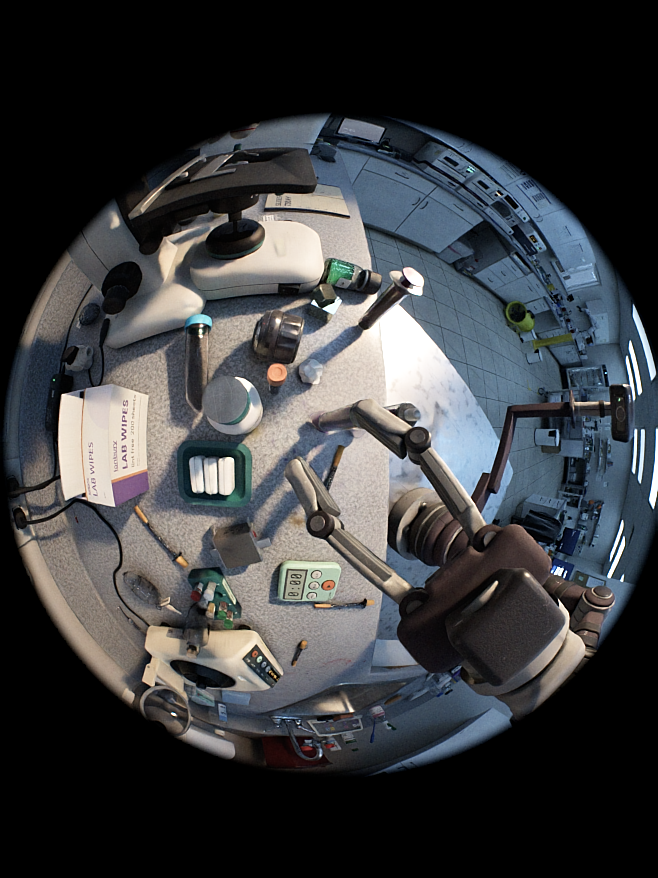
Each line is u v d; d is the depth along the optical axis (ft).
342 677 0.995
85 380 0.441
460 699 1.092
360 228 0.837
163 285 0.461
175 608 0.634
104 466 0.363
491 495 1.833
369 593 0.971
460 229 2.941
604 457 6.871
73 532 0.392
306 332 0.797
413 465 1.432
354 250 0.836
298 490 0.320
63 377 0.304
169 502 0.655
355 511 0.908
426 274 4.637
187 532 0.681
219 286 0.555
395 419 0.313
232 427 0.549
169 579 0.639
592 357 6.763
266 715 0.762
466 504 0.206
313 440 0.833
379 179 1.766
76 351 0.287
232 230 0.411
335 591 0.904
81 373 0.420
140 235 0.171
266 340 0.583
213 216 0.539
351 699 1.442
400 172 1.378
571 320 5.260
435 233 3.481
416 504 1.281
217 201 0.219
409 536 1.232
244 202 0.268
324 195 0.712
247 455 0.708
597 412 0.484
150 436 0.619
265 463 0.779
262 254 0.543
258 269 0.556
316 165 0.633
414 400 1.408
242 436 0.747
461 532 0.964
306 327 0.795
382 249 4.133
